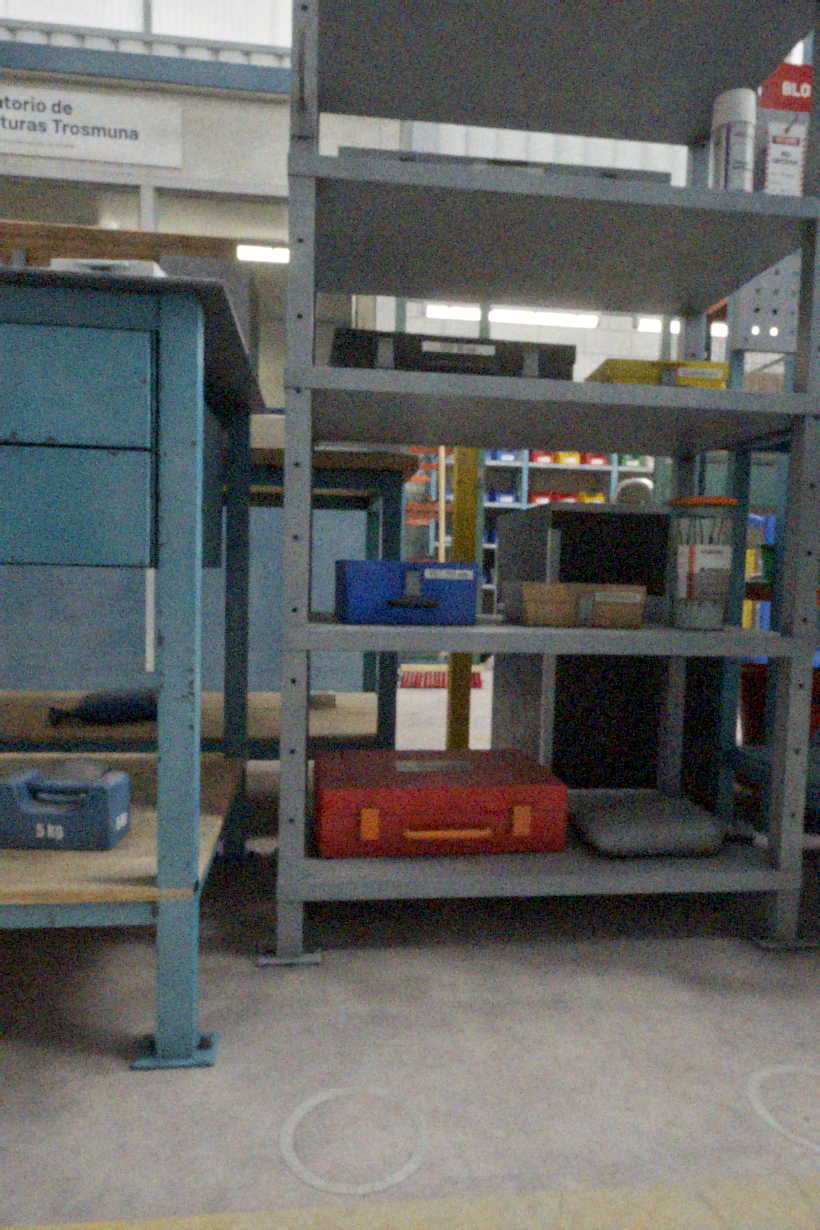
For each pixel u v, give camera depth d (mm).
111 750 1594
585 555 1674
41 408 813
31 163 3172
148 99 3201
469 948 1176
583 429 1320
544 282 1412
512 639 1125
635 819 1256
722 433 1323
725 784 1602
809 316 1151
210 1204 694
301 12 1036
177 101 3219
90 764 1282
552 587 1247
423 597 1208
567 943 1200
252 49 6096
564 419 1239
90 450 821
